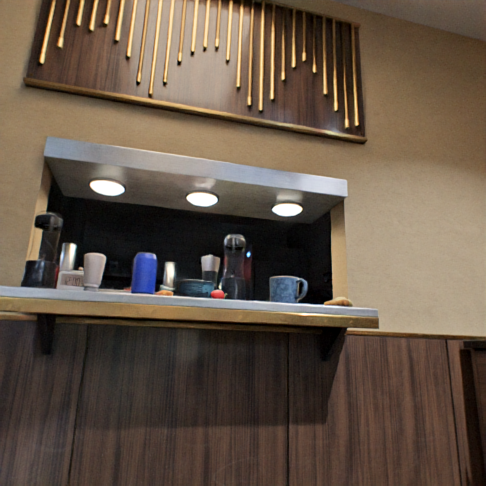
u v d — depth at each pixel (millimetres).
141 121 1417
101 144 1315
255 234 5211
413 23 1914
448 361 1482
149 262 1113
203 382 1234
